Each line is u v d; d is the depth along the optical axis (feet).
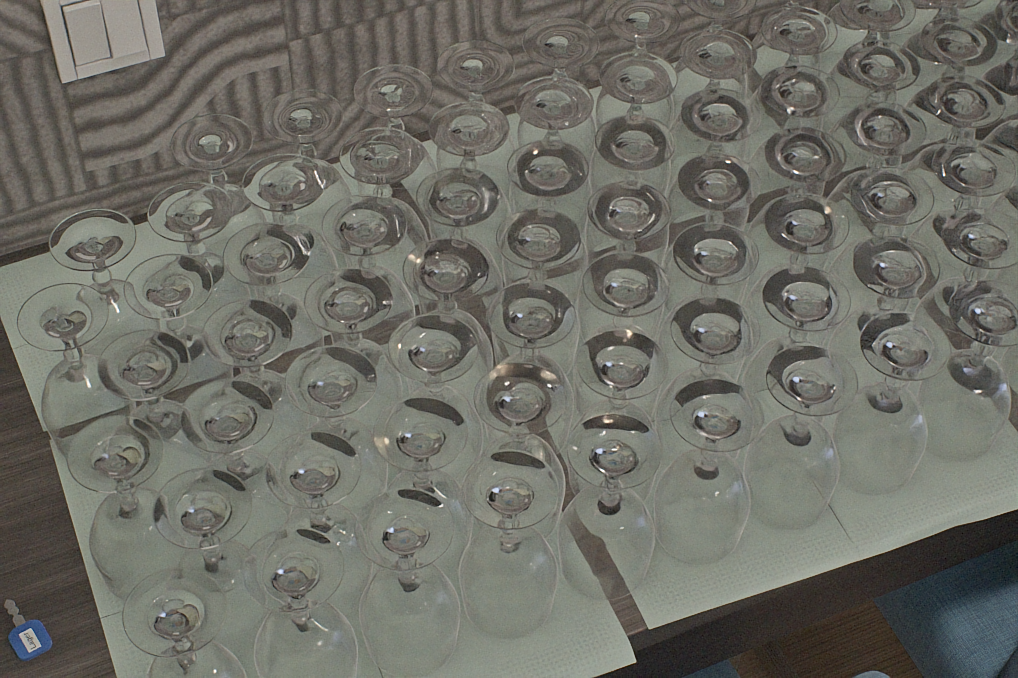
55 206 4.492
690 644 3.981
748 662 7.110
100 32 4.115
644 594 3.850
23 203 4.439
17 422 4.158
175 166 4.570
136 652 3.739
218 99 4.468
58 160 4.387
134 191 4.571
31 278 4.469
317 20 4.421
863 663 7.112
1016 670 4.352
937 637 4.747
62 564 3.890
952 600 4.763
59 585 3.853
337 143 4.763
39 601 3.824
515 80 4.884
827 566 3.909
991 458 4.113
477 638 3.771
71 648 3.746
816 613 4.159
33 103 4.227
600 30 4.886
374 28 4.522
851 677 7.068
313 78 4.556
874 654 7.141
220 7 4.261
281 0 4.326
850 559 3.922
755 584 3.871
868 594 4.210
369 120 4.752
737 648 4.109
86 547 3.919
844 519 3.991
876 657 7.132
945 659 4.726
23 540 3.932
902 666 7.105
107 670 3.711
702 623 3.898
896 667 7.101
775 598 4.000
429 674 3.710
